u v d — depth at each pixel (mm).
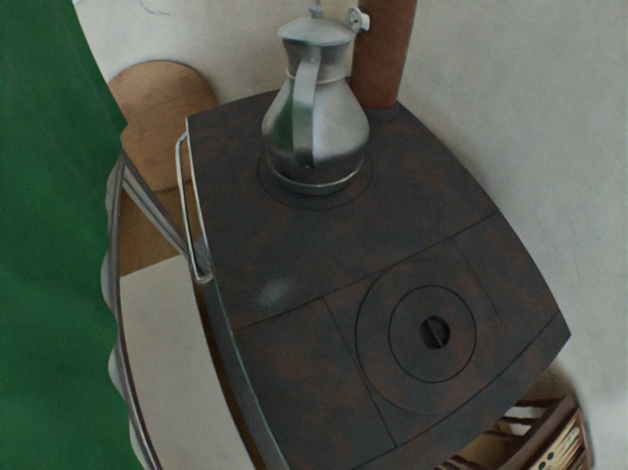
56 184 211
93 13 546
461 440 257
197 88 1139
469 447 766
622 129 207
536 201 508
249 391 934
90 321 211
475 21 425
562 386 466
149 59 929
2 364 72
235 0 872
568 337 315
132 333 813
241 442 651
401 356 326
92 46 683
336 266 398
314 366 325
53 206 204
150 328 830
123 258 1225
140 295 893
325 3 980
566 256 448
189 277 941
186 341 818
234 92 1343
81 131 296
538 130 428
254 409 896
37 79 157
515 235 428
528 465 313
